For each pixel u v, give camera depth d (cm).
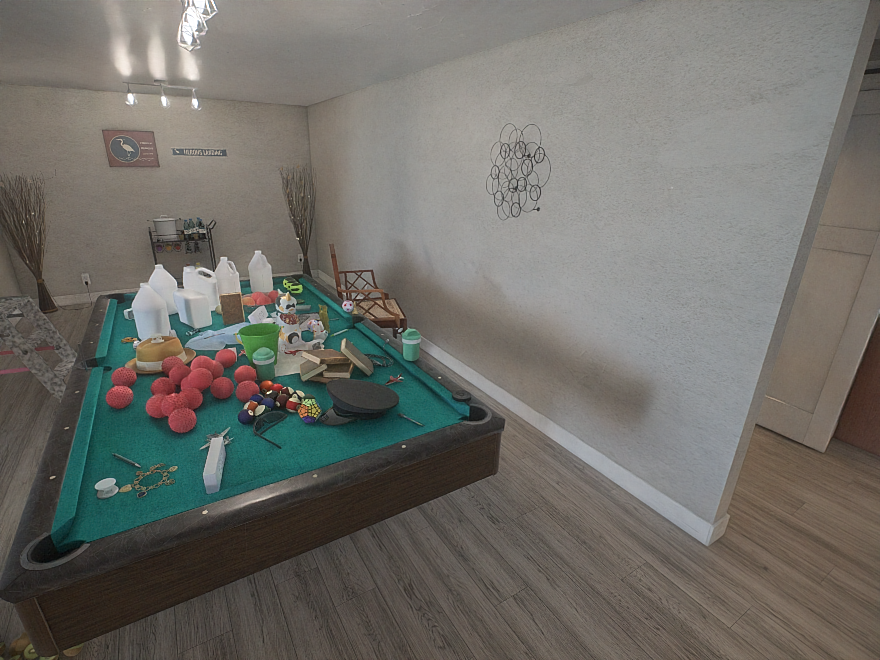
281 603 175.4
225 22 234.4
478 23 228.1
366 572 190.0
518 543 206.6
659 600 180.2
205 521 112.4
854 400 281.3
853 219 245.4
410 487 145.8
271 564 126.2
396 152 401.6
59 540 108.7
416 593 181.2
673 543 208.1
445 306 374.3
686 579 189.7
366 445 144.2
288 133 588.5
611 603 178.6
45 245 492.7
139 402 173.3
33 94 449.8
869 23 135.7
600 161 222.6
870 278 242.8
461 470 156.5
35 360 274.1
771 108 158.0
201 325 250.5
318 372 189.0
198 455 143.3
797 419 284.8
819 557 201.4
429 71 336.0
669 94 187.9
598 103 217.8
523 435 289.9
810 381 276.0
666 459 219.2
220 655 155.9
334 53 299.0
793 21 148.2
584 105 224.9
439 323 387.7
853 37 136.3
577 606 177.2
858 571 194.3
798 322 276.3
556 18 216.8
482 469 162.4
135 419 162.0
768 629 168.9
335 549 200.9
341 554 198.4
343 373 189.9
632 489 238.4
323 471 131.5
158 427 157.6
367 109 437.2
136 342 219.5
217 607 172.9
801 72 148.9
